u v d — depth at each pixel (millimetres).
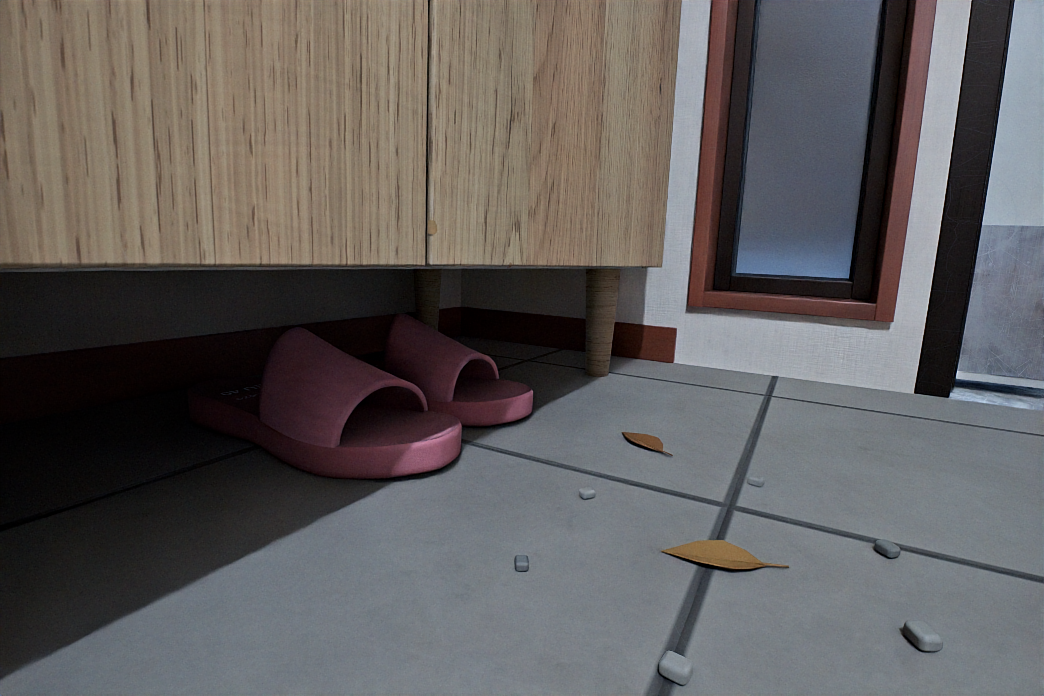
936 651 185
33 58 113
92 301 426
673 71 564
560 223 360
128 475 305
